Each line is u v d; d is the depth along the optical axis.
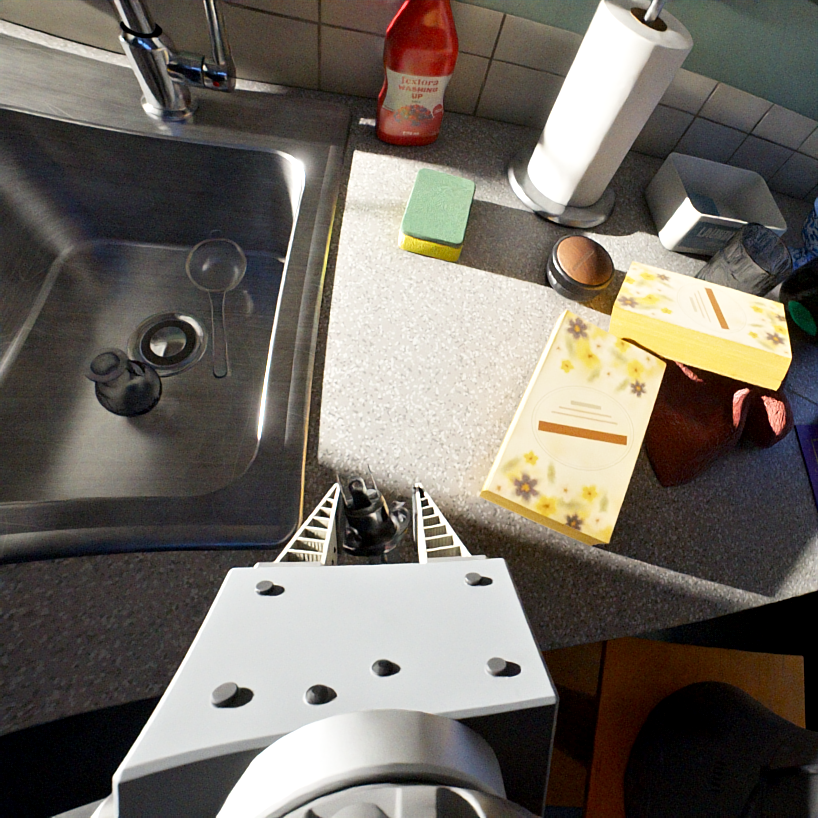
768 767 0.392
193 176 0.498
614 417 0.438
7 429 0.431
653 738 0.518
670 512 0.475
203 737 0.097
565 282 0.516
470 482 0.420
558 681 1.157
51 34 0.460
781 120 0.689
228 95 0.503
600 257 0.530
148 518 0.313
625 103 0.470
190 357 0.525
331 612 0.141
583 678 1.181
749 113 0.674
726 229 0.619
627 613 0.415
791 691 0.630
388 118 0.523
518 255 0.551
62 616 0.277
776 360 0.456
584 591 0.411
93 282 0.518
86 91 0.441
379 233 0.498
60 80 0.437
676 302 0.502
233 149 0.481
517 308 0.518
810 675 1.318
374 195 0.517
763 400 0.523
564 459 0.410
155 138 0.451
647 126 0.683
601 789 0.497
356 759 0.091
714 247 0.652
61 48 0.456
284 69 0.524
